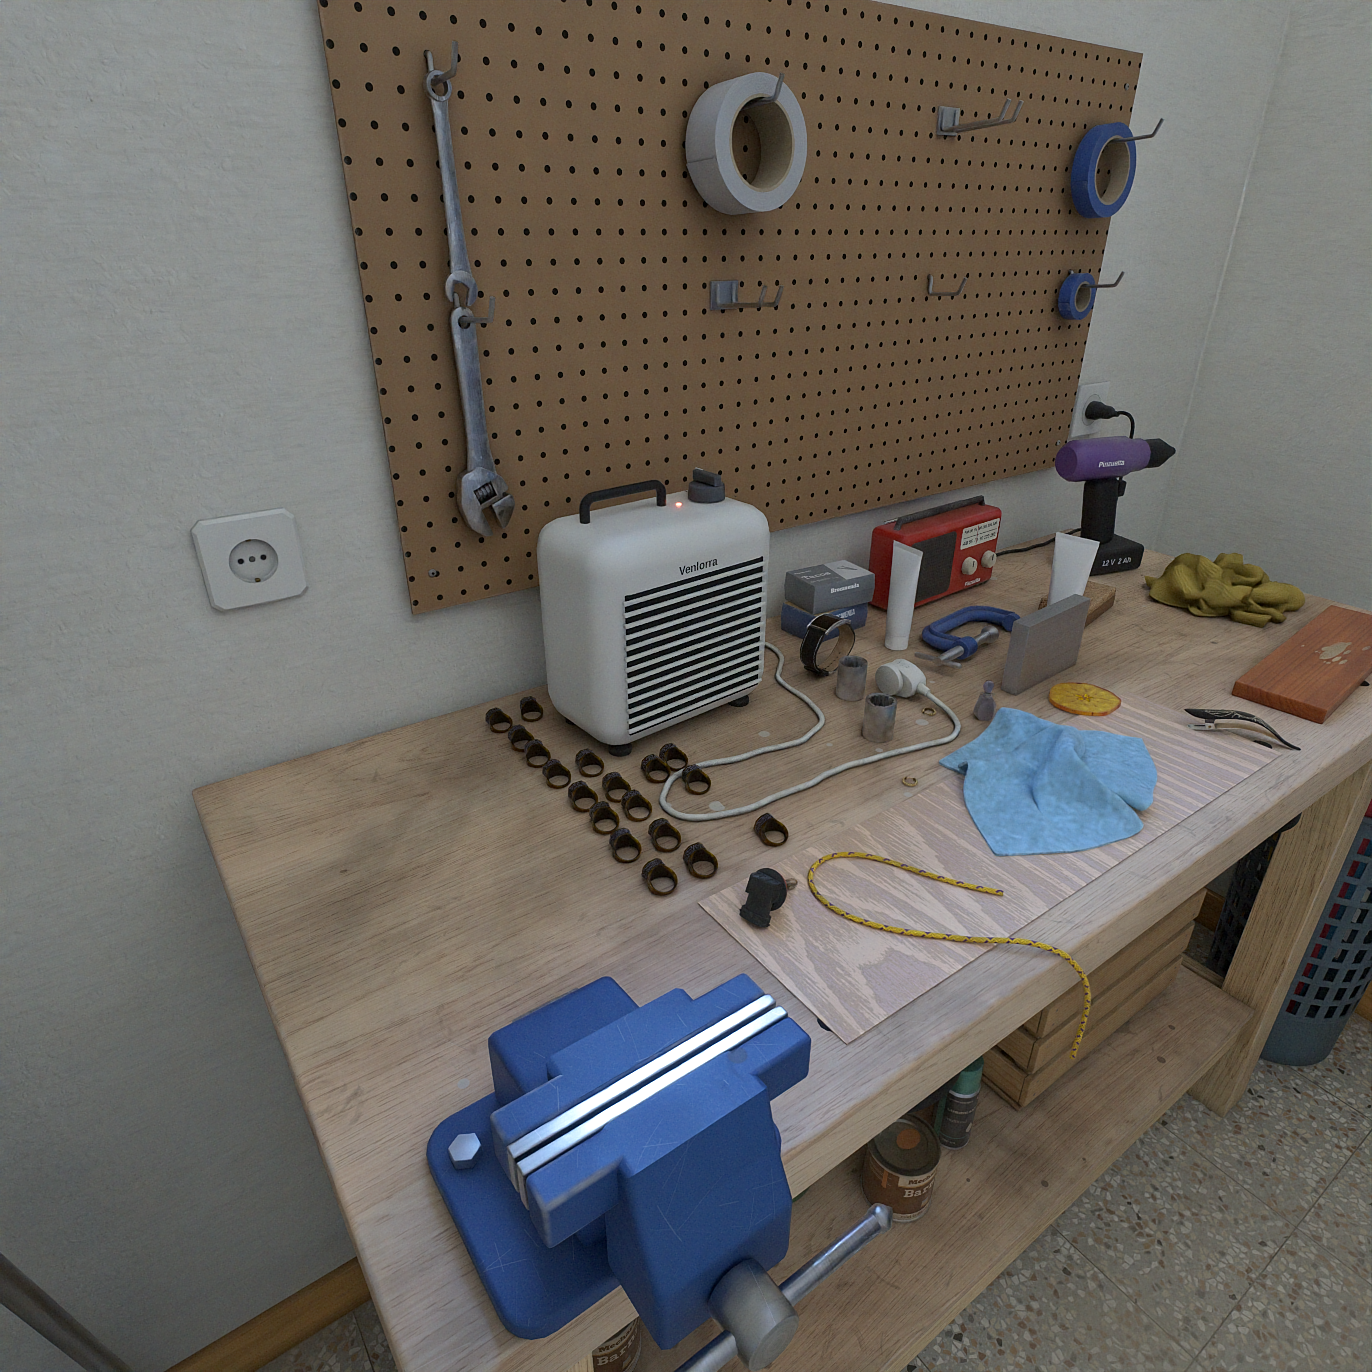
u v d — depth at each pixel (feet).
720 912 2.192
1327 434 4.889
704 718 3.072
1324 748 2.903
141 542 2.411
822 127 3.091
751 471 3.492
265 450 2.505
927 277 3.654
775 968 2.027
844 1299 3.318
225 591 2.557
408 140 2.360
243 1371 3.756
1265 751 2.877
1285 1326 3.965
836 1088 1.749
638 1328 3.097
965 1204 3.643
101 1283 3.229
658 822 2.438
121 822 2.658
